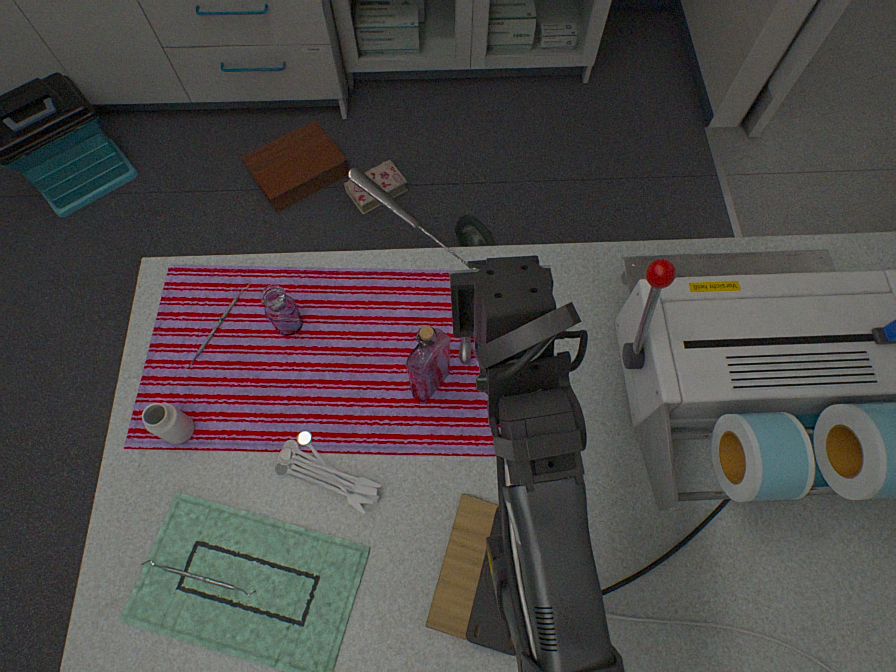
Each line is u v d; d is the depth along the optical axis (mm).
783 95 2135
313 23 1959
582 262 1054
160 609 817
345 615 816
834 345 824
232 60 2078
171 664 794
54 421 1845
